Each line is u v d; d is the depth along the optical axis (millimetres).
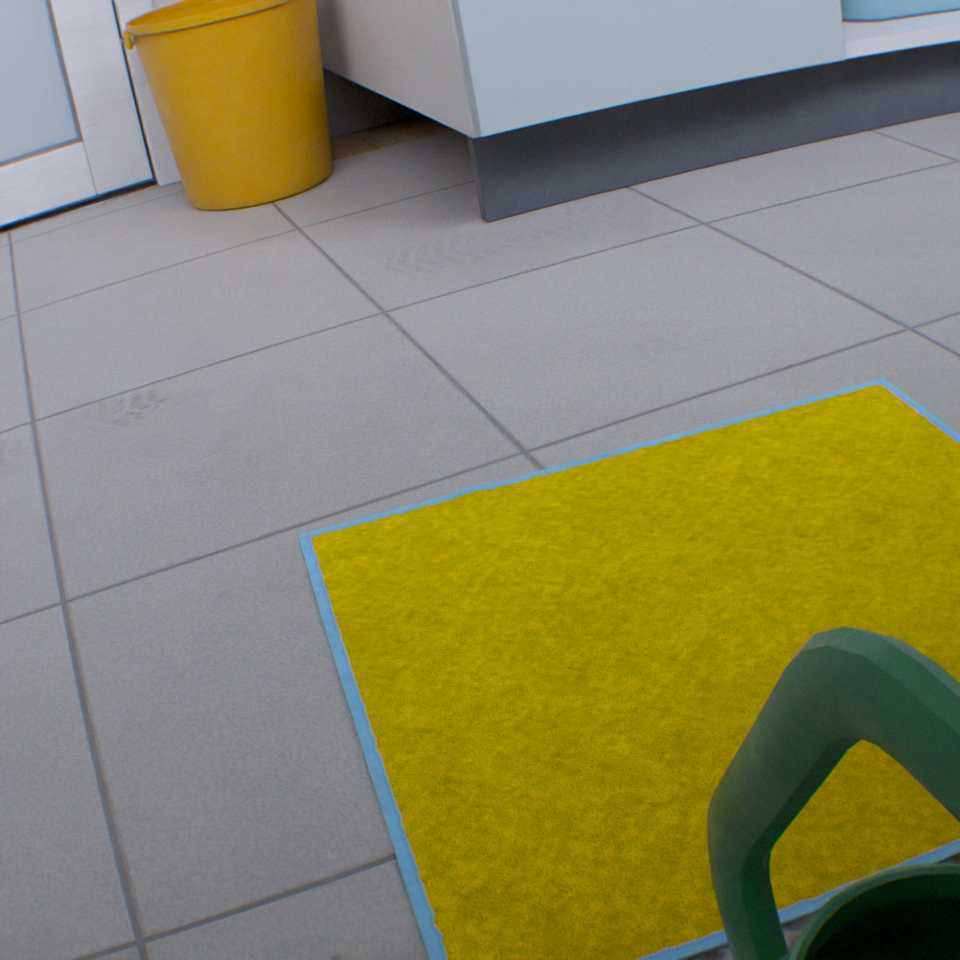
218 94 1371
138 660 708
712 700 601
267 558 781
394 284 1151
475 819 558
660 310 1009
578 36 1135
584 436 850
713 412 851
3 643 743
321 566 760
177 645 715
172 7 1486
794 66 1223
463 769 588
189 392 1019
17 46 1505
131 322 1187
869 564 673
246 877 550
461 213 1300
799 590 664
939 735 223
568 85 1153
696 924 485
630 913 497
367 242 1268
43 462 953
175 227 1439
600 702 614
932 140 1310
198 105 1381
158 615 745
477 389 937
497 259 1165
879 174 1229
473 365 974
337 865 549
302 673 675
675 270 1078
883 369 867
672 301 1021
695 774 560
